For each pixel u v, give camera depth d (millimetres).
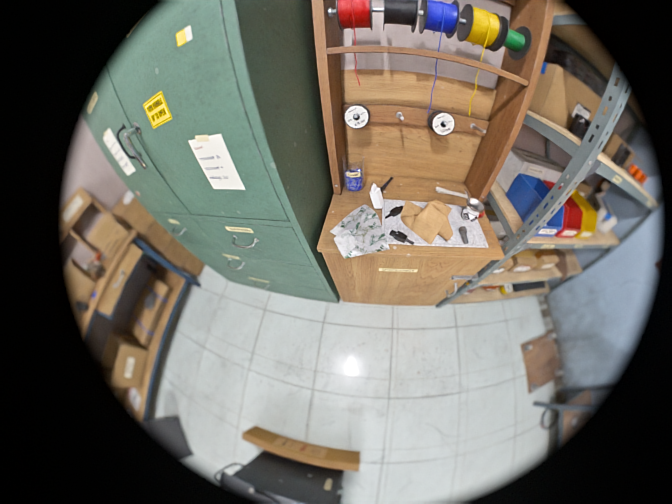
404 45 411
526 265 709
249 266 814
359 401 745
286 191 386
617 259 398
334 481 259
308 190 525
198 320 996
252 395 698
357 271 701
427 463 393
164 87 154
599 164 182
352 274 731
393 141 703
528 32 170
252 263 769
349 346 999
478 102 502
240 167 327
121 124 173
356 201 713
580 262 732
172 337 827
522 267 727
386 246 561
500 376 728
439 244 558
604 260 508
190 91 179
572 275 716
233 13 96
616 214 428
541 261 714
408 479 319
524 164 508
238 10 97
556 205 314
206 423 442
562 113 312
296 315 1136
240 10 100
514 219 526
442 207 555
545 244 461
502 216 568
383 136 690
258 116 240
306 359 926
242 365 833
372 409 706
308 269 717
